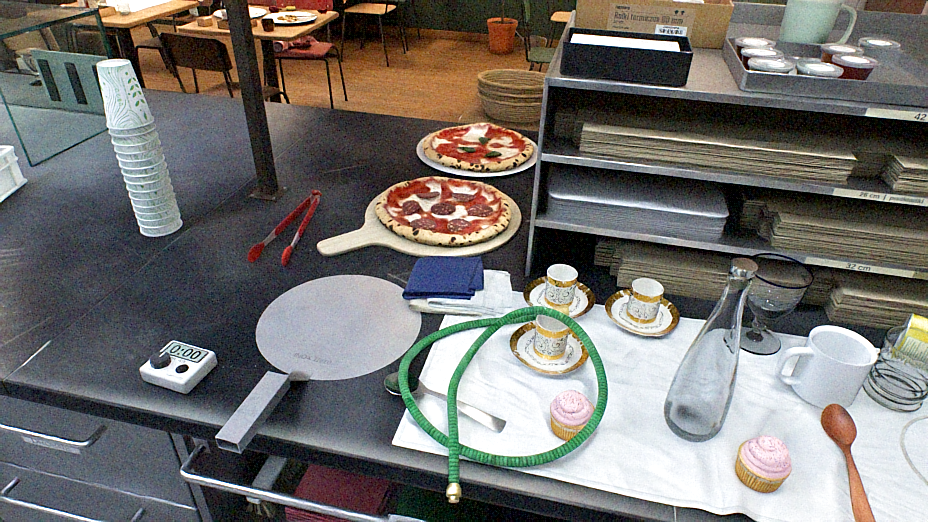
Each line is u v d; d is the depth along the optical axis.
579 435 0.759
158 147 1.136
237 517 1.081
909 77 0.943
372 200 1.349
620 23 1.094
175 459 0.924
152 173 1.133
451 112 4.476
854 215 0.978
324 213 1.293
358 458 0.766
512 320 0.927
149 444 0.918
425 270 1.079
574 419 0.773
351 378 0.883
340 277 1.095
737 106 1.065
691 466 0.762
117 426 0.911
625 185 1.064
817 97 0.855
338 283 1.079
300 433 0.796
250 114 1.245
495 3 6.023
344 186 1.403
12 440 1.010
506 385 0.879
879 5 2.491
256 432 0.757
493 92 1.781
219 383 0.868
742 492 0.732
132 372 0.881
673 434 0.811
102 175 1.416
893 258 0.952
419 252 1.158
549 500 0.723
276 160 1.513
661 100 1.081
